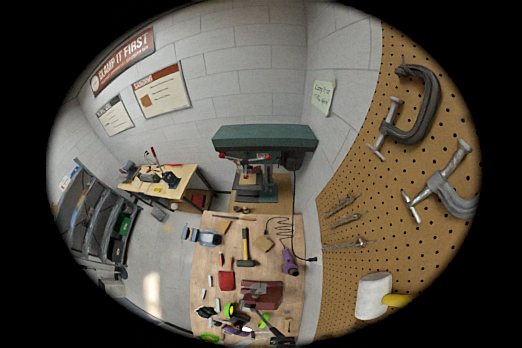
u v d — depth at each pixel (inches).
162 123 33.68
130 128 32.46
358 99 8.83
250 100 29.25
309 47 14.05
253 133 22.81
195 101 28.44
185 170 48.19
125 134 34.98
